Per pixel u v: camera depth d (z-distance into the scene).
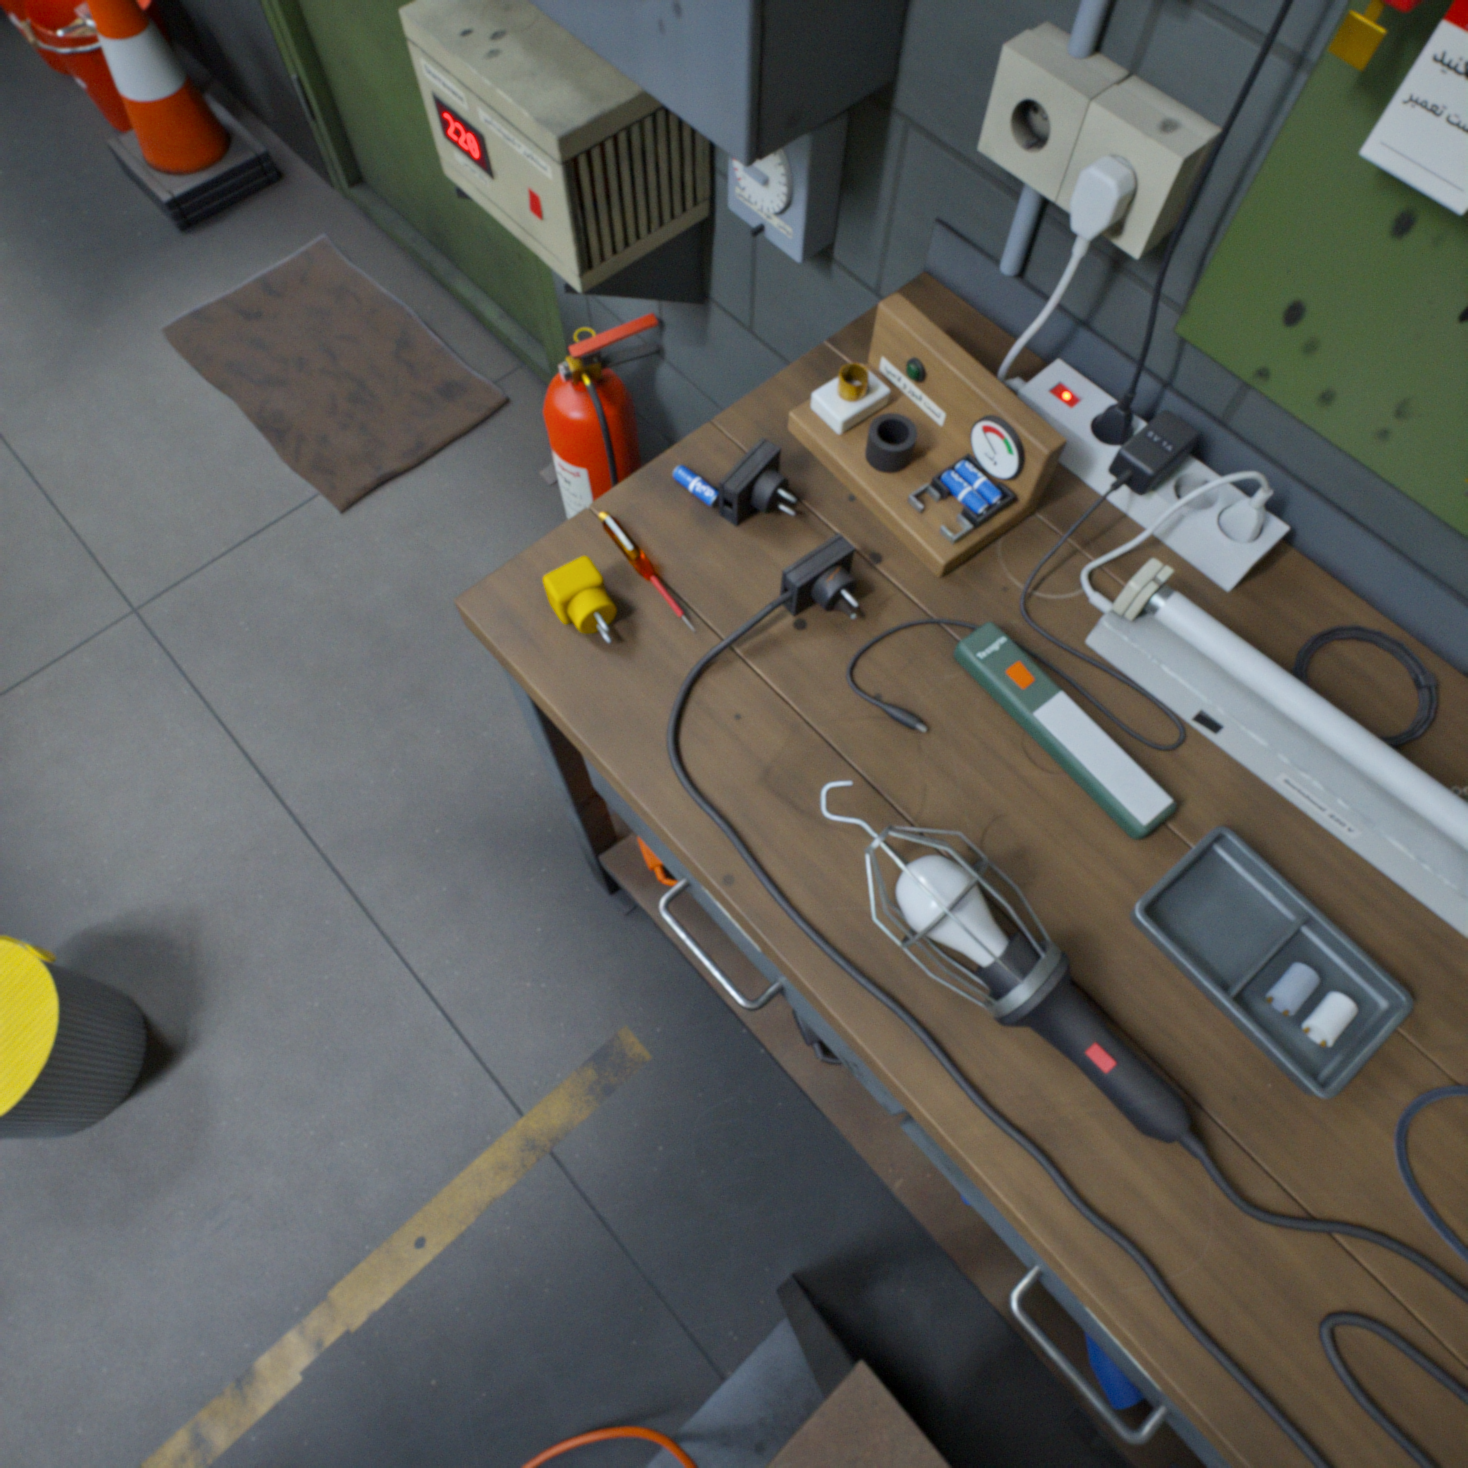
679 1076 1.532
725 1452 1.218
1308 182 0.673
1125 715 0.815
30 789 1.709
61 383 2.071
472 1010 1.568
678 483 0.904
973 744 0.803
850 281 1.130
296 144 2.315
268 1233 1.438
